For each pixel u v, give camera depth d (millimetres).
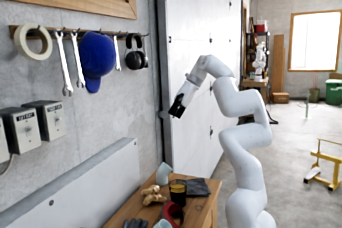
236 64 4676
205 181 1372
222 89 884
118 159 1183
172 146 1794
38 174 881
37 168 876
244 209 722
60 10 935
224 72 1055
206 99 2763
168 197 1255
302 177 3107
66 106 984
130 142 1275
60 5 910
